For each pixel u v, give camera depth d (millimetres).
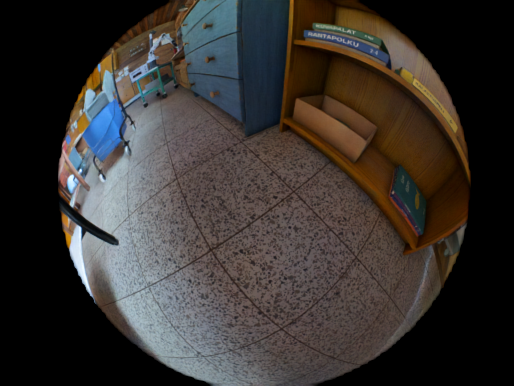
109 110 272
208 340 152
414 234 238
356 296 231
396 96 241
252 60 304
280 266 307
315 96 485
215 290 261
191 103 850
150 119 792
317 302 243
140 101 1491
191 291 248
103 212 319
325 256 317
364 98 382
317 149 540
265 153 517
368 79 303
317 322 202
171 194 411
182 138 583
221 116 683
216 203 401
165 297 215
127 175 456
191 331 162
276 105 531
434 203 200
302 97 452
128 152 500
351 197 419
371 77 284
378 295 208
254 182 445
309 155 520
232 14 127
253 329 198
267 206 401
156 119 766
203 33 257
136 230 319
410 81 86
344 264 298
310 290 265
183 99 945
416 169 302
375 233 340
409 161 328
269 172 468
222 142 553
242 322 210
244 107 451
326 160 510
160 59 1603
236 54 262
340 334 154
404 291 167
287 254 325
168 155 519
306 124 481
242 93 394
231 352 132
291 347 151
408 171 349
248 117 492
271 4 107
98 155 328
